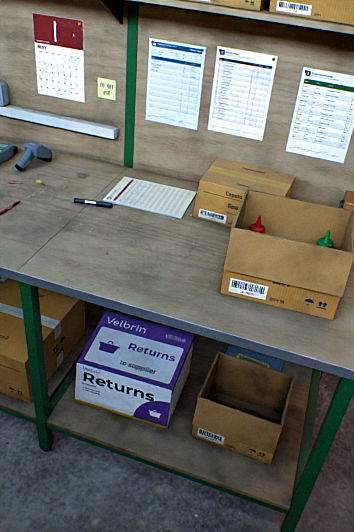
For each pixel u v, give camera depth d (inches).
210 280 58.40
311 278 51.24
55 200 70.53
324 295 53.02
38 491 72.42
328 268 50.51
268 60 66.28
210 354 87.09
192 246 63.96
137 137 78.42
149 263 60.11
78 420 73.69
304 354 49.76
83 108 78.78
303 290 53.39
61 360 82.20
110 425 73.48
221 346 88.94
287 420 76.98
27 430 80.55
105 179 77.19
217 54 67.97
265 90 68.43
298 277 51.53
